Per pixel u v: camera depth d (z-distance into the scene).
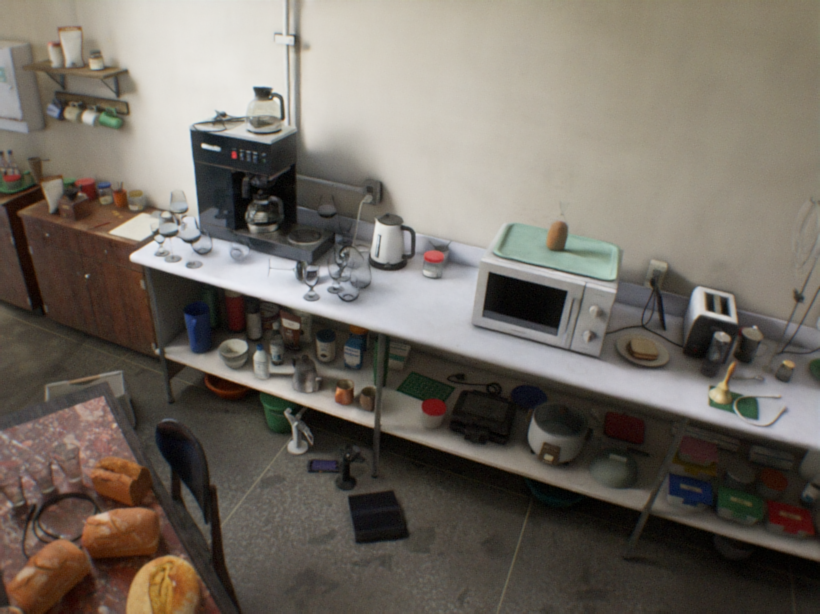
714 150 2.307
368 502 2.760
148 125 3.244
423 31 2.499
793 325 2.485
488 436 2.728
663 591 2.495
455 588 2.471
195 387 3.412
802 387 2.279
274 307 3.421
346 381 2.916
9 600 1.517
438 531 2.712
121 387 3.203
